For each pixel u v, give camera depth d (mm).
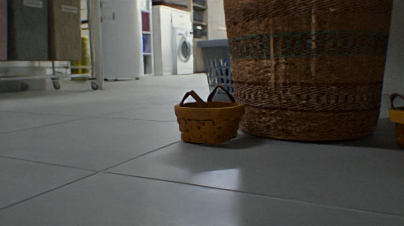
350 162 558
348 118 691
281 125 714
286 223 347
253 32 707
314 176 491
